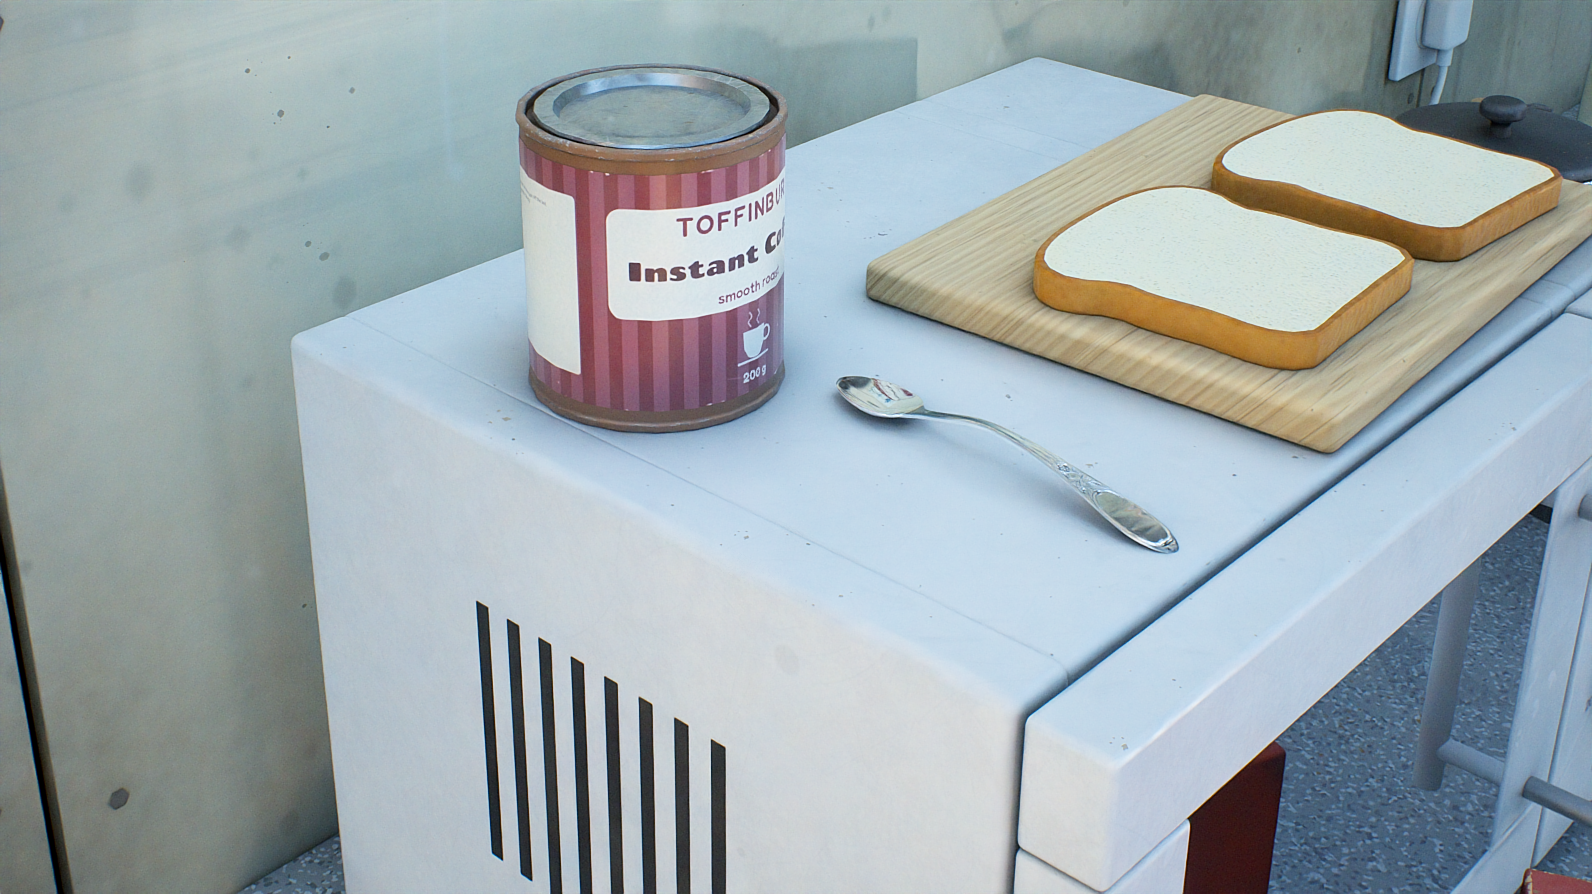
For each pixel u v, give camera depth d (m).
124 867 0.797
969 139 0.907
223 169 0.737
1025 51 1.112
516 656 0.673
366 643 0.741
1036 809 0.523
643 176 0.612
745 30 0.932
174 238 0.730
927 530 0.596
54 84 0.677
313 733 0.853
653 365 0.639
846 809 0.577
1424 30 1.473
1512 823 0.797
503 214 0.849
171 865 0.815
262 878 0.850
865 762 0.565
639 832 0.655
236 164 0.741
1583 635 0.794
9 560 0.724
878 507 0.608
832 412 0.664
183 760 0.804
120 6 0.687
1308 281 0.695
